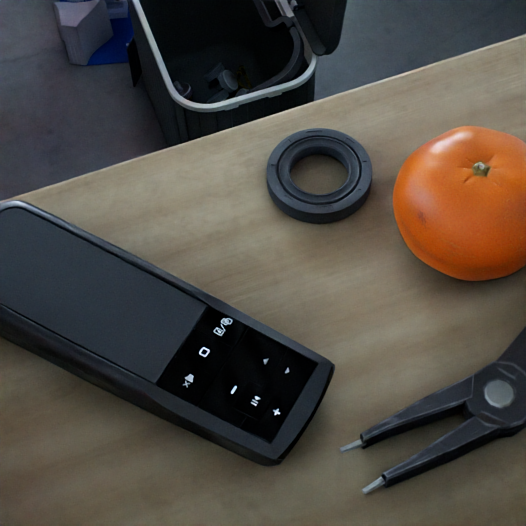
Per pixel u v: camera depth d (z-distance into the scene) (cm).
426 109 43.2
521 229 36.6
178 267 39.8
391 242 40.1
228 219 40.8
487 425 35.3
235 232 40.5
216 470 35.8
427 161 37.7
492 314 38.4
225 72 157.3
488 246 36.7
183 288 37.0
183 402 35.1
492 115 43.0
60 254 37.8
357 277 39.4
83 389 37.4
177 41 159.1
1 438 36.6
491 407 35.6
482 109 43.2
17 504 35.4
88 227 40.8
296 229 40.5
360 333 38.2
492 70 44.2
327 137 41.9
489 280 39.2
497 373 36.2
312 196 40.5
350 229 40.4
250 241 40.3
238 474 35.7
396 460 35.8
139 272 37.4
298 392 35.2
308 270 39.6
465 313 38.5
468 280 38.2
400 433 36.1
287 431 34.7
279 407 35.0
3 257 37.7
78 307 36.7
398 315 38.5
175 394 35.2
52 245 37.9
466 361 37.5
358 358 37.7
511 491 35.1
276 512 35.0
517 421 35.3
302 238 40.3
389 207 40.9
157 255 40.1
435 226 36.9
